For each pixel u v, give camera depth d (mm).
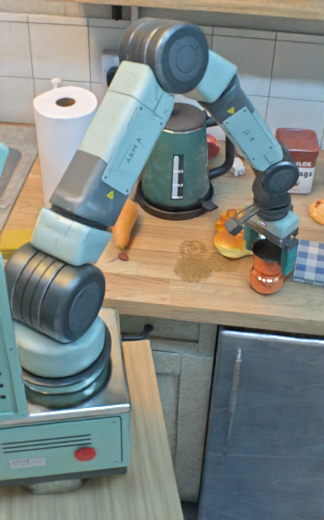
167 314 1424
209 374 1590
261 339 1438
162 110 984
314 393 1525
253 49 1680
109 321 1156
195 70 986
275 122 1801
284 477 1750
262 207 1255
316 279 1443
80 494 1185
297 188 1674
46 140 1434
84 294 967
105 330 1099
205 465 1765
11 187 1684
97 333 1026
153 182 1577
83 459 1089
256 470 1745
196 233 1572
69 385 1022
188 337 1531
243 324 1415
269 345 1444
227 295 1429
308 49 1661
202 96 1035
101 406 1030
